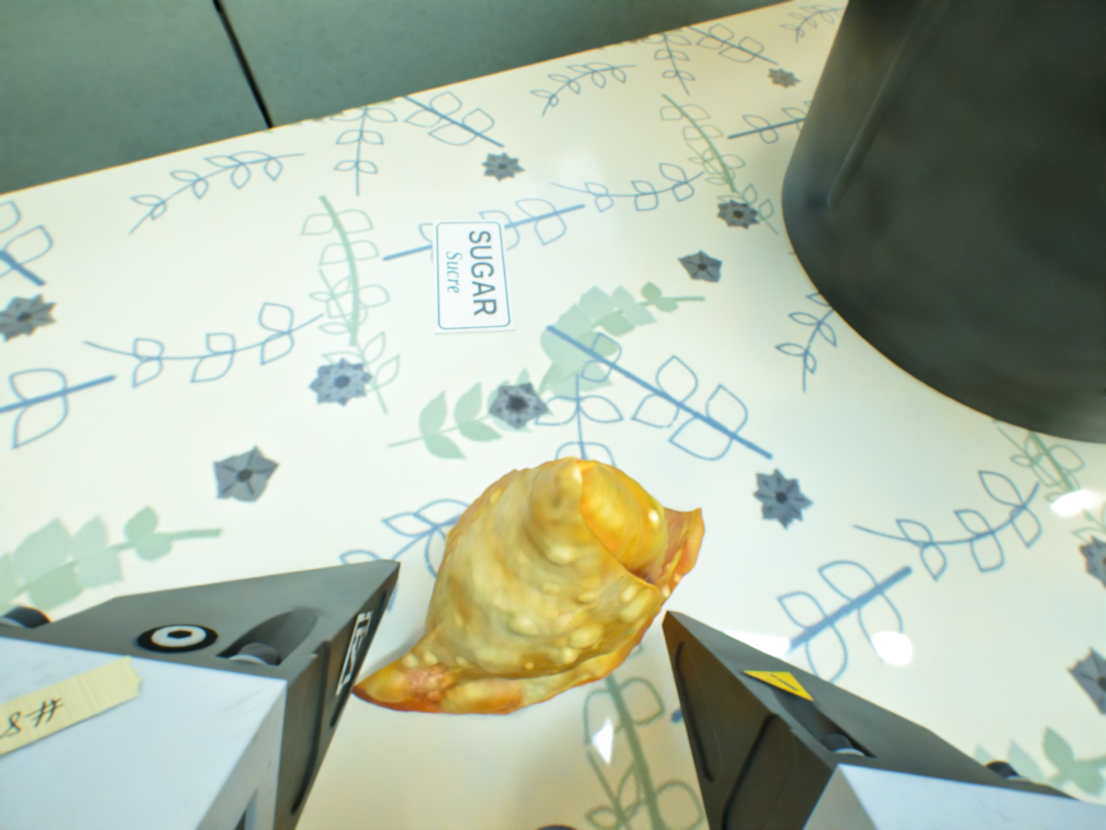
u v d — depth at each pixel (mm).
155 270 185
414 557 146
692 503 161
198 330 175
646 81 275
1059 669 148
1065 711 142
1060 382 161
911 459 177
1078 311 140
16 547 137
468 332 184
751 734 82
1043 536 167
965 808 61
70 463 149
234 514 147
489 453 163
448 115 245
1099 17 104
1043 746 137
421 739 125
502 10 291
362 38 263
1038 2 111
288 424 161
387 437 162
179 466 152
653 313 198
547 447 166
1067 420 175
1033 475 178
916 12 138
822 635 146
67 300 175
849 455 175
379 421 165
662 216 225
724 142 256
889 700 139
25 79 208
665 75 280
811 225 204
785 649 143
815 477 170
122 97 229
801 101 281
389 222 207
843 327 203
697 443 172
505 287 195
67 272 181
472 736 126
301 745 71
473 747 125
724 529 158
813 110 203
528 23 306
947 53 132
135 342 170
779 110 274
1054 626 153
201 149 218
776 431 177
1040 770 135
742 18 320
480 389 174
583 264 206
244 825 55
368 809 118
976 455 180
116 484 147
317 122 233
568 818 120
